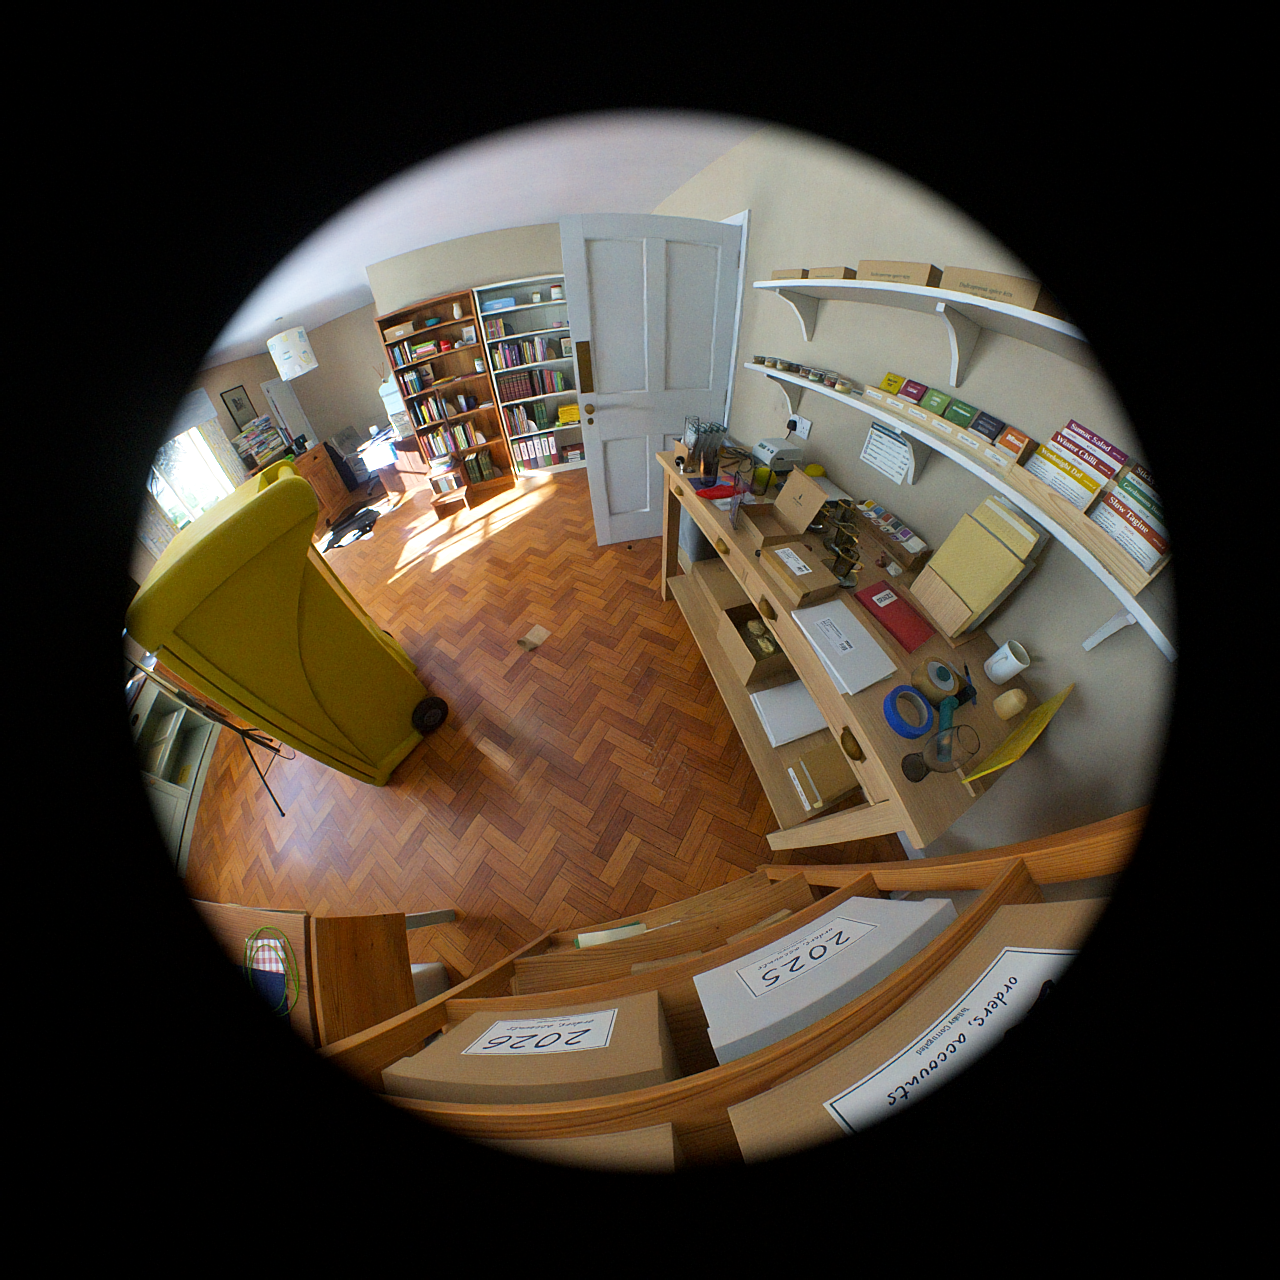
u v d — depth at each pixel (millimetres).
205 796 967
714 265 1043
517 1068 172
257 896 748
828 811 1205
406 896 951
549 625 1870
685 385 1565
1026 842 199
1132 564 205
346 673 944
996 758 398
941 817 411
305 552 662
